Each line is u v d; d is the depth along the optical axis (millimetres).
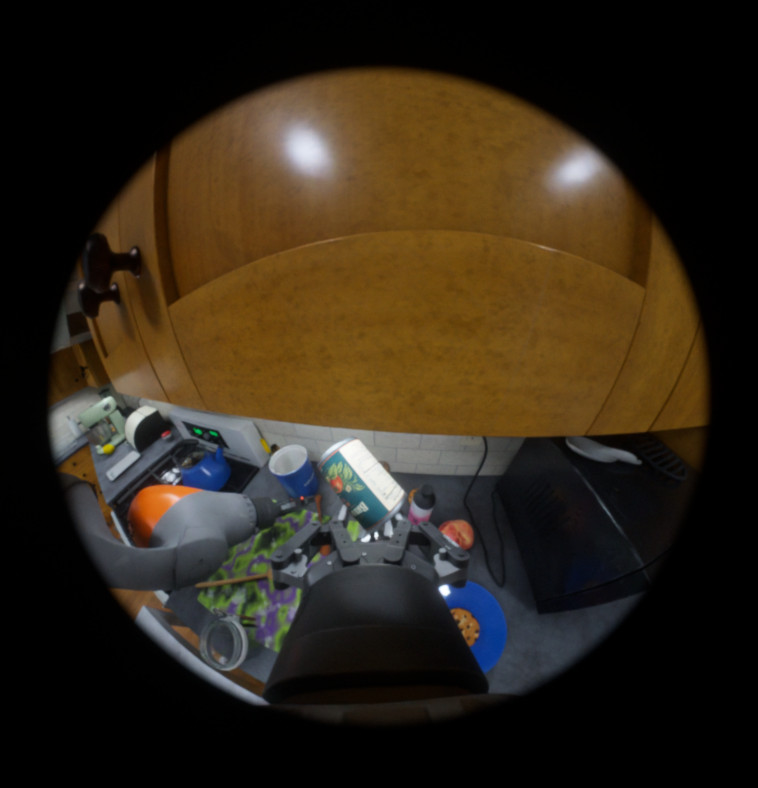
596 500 146
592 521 140
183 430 648
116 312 57
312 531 110
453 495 476
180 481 465
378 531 235
